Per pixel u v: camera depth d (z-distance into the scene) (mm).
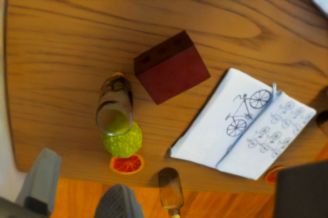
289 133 417
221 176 485
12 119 351
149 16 293
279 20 312
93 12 281
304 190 55
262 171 464
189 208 1880
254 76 359
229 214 2019
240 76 346
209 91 366
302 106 381
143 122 384
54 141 385
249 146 425
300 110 385
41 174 111
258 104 381
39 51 298
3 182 376
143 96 357
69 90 337
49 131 373
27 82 320
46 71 316
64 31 289
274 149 434
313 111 393
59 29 286
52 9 270
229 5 295
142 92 353
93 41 302
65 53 305
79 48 304
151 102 365
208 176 479
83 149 402
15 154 394
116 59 320
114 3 278
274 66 353
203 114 376
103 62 320
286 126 409
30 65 307
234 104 373
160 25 301
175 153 413
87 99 349
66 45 299
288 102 370
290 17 310
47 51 300
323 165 56
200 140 403
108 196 161
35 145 386
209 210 1935
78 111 358
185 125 398
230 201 1899
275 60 347
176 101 369
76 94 342
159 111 376
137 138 345
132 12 287
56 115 358
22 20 271
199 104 377
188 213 1922
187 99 369
